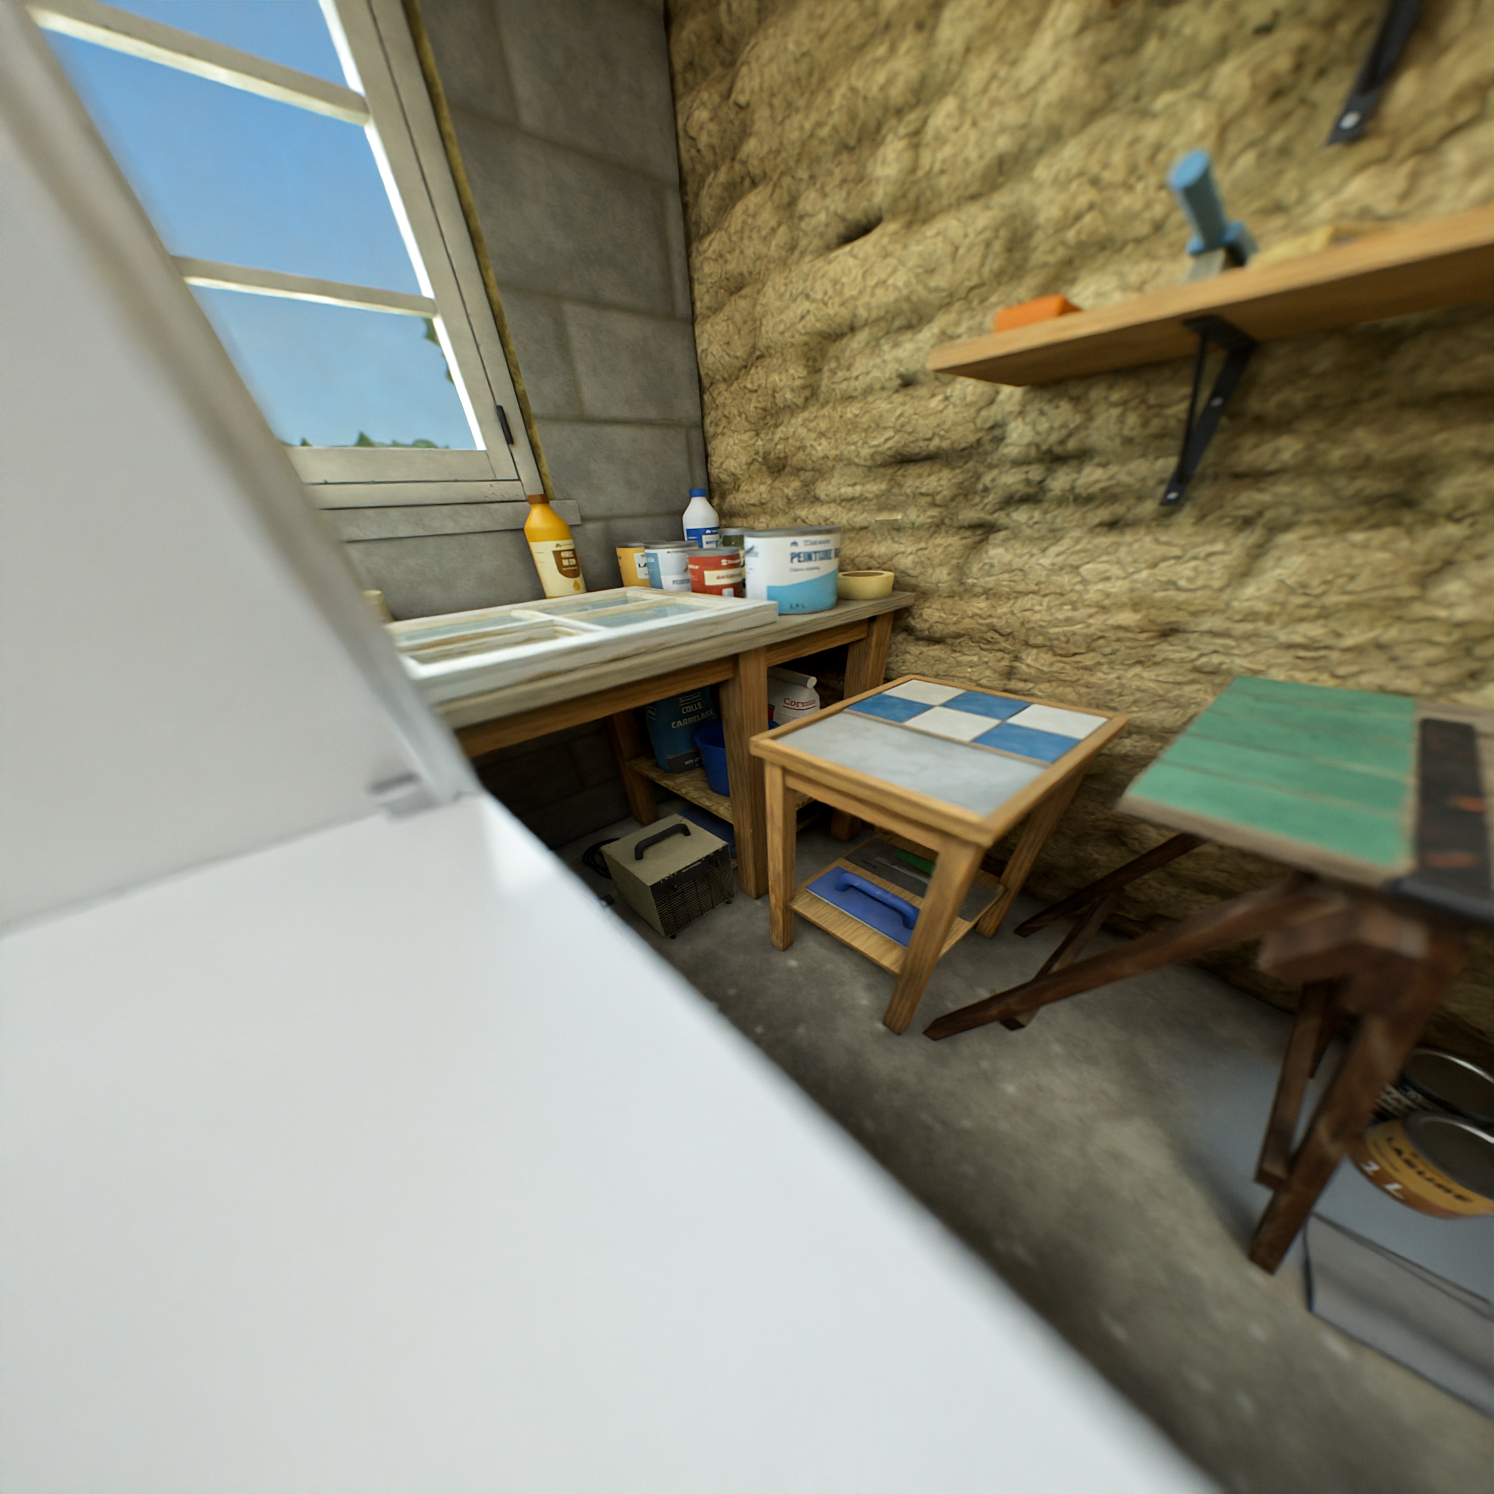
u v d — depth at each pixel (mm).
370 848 310
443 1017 201
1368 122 441
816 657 1263
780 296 865
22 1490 105
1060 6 524
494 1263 133
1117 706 840
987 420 766
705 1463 104
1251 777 425
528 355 860
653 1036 189
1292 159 482
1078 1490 99
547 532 921
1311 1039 641
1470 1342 546
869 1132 765
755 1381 113
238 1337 124
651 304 940
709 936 1132
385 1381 116
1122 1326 574
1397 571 561
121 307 178
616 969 217
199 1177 155
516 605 868
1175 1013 908
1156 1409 521
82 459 206
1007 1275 617
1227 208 522
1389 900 344
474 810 344
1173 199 539
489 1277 131
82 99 157
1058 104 561
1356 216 467
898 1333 118
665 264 924
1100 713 721
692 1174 149
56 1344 124
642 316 942
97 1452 109
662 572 988
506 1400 113
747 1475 102
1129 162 537
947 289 717
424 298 774
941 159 646
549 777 1317
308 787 317
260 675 275
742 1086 171
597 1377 115
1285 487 590
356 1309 127
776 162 777
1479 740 462
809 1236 135
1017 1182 699
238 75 592
